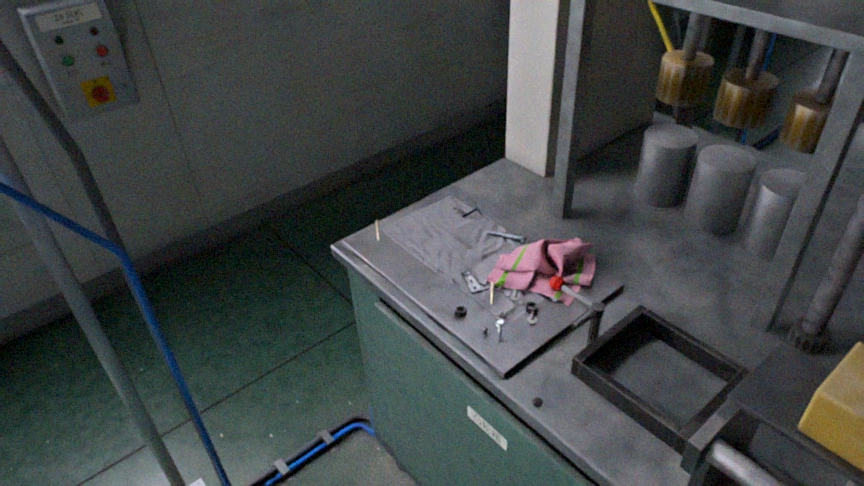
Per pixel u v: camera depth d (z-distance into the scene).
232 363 2.136
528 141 1.488
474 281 1.199
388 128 2.981
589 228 1.342
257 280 2.468
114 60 1.959
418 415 1.368
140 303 1.255
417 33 2.833
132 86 2.030
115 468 1.836
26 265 2.178
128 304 2.388
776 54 3.984
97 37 1.899
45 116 1.010
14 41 1.859
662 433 0.921
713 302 1.154
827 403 0.615
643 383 1.016
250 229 2.723
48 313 2.305
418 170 3.062
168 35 2.136
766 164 1.513
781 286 1.024
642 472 0.893
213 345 2.205
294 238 2.672
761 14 0.852
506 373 1.034
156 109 2.224
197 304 2.373
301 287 2.426
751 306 1.142
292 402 1.998
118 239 1.162
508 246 1.285
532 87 1.401
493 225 1.343
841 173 2.897
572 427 0.956
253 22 2.310
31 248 2.163
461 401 1.162
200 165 2.434
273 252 2.603
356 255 1.296
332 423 1.930
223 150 2.469
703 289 1.182
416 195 2.892
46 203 2.127
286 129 2.614
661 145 1.310
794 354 0.738
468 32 3.034
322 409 1.972
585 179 1.492
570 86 1.187
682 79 1.216
